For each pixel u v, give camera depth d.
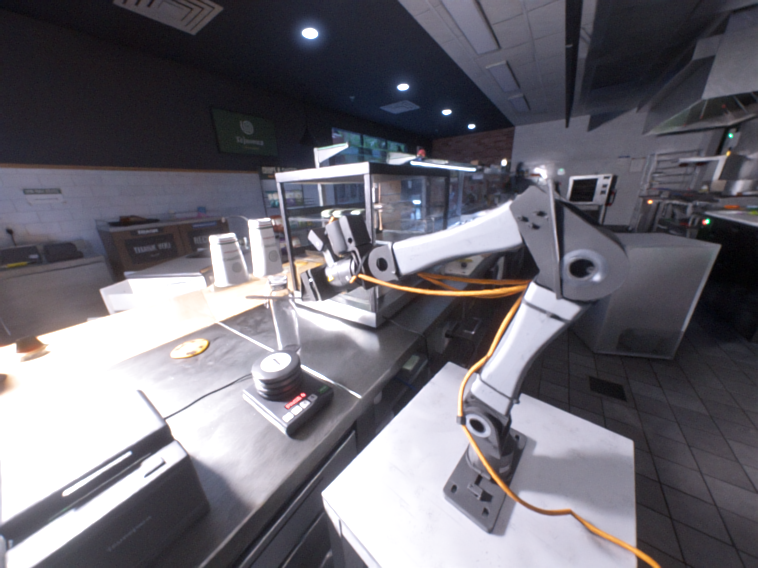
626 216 6.394
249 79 3.435
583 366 1.852
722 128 4.895
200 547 0.335
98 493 0.295
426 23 2.447
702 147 5.273
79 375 0.684
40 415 0.559
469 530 0.353
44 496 0.278
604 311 1.866
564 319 0.277
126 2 1.995
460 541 0.343
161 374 0.672
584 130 6.370
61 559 0.252
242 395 0.587
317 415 0.524
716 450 1.246
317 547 0.569
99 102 2.494
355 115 5.307
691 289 1.678
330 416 0.521
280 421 0.482
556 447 0.458
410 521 0.366
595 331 1.959
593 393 1.612
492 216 0.292
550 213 0.246
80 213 2.510
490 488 0.392
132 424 0.362
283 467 0.428
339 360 0.692
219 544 0.337
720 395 1.551
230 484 0.406
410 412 0.544
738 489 1.088
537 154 7.039
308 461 0.451
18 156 2.177
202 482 0.411
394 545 0.342
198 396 0.591
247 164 3.738
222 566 0.341
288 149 4.239
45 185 2.314
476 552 0.332
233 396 0.585
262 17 2.253
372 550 0.338
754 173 3.663
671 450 1.255
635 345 1.907
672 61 3.526
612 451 0.446
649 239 1.791
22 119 2.163
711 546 0.925
